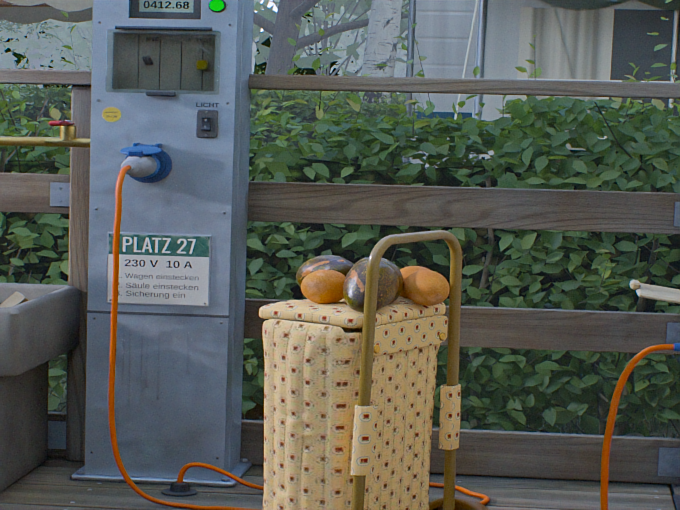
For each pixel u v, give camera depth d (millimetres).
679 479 3176
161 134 3030
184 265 3055
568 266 4525
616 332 3153
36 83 3176
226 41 2996
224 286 3054
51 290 3224
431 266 5009
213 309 3062
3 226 4845
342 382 2361
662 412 4706
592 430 4780
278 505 2424
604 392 4638
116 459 2898
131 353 3089
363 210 3174
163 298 3067
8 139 3098
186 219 3046
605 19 5841
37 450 3196
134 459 3115
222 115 3014
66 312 3146
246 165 3154
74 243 3218
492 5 5857
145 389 3095
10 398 3019
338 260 2500
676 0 5822
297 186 3182
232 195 3035
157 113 3026
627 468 3184
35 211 3243
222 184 3030
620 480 3188
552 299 4529
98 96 3034
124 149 2975
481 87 3087
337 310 2372
